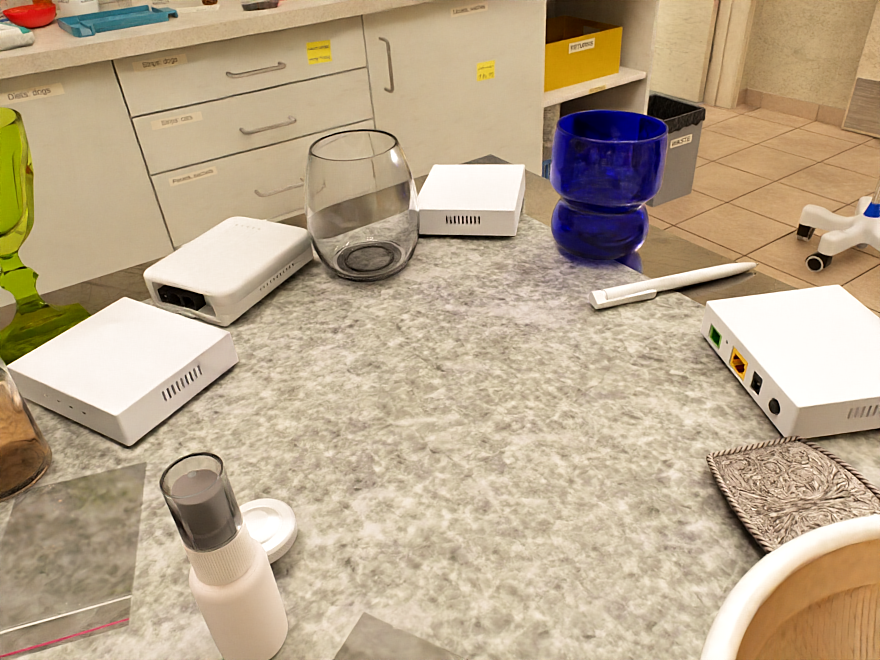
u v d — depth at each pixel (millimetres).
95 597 318
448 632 292
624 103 2500
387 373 442
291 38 1628
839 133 3141
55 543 345
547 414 400
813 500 322
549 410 403
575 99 2702
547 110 2414
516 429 392
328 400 423
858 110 3074
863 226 2149
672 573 309
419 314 496
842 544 219
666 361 434
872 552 223
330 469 375
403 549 328
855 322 409
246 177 1719
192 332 445
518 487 356
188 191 1653
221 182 1689
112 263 1629
